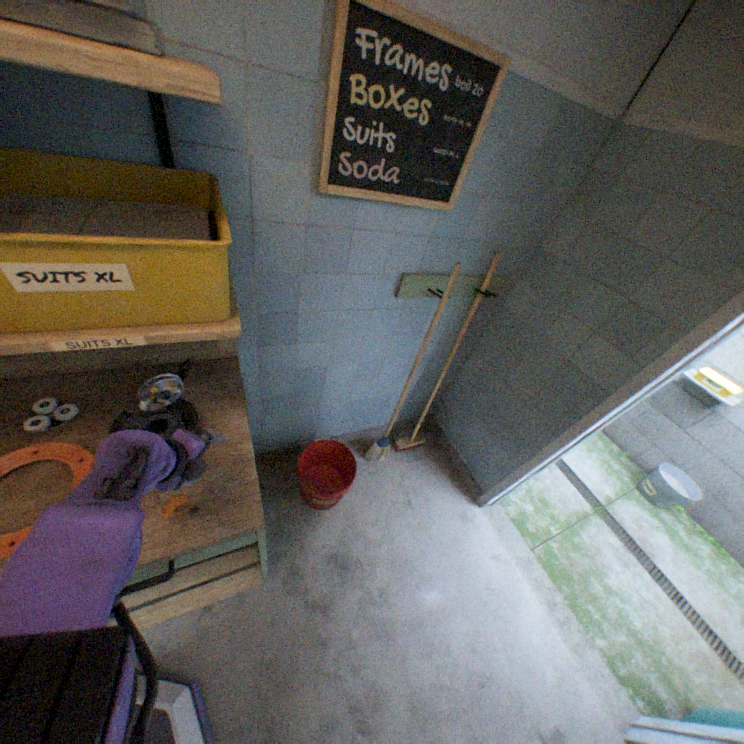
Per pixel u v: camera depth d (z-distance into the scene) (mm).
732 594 1710
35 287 369
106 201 569
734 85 725
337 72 595
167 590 1104
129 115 543
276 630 1180
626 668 1337
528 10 653
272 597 1253
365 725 1047
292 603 1254
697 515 2035
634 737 1134
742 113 721
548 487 1986
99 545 176
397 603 1335
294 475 1662
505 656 1278
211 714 987
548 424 1307
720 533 1939
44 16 298
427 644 1252
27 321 396
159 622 1038
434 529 1615
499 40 675
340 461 1652
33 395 769
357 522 1554
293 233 820
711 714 1152
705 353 892
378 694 1111
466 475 1838
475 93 723
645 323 955
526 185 995
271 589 1272
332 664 1144
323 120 661
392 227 922
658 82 851
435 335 1428
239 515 676
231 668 1076
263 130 634
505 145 864
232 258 807
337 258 929
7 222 436
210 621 1156
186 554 627
